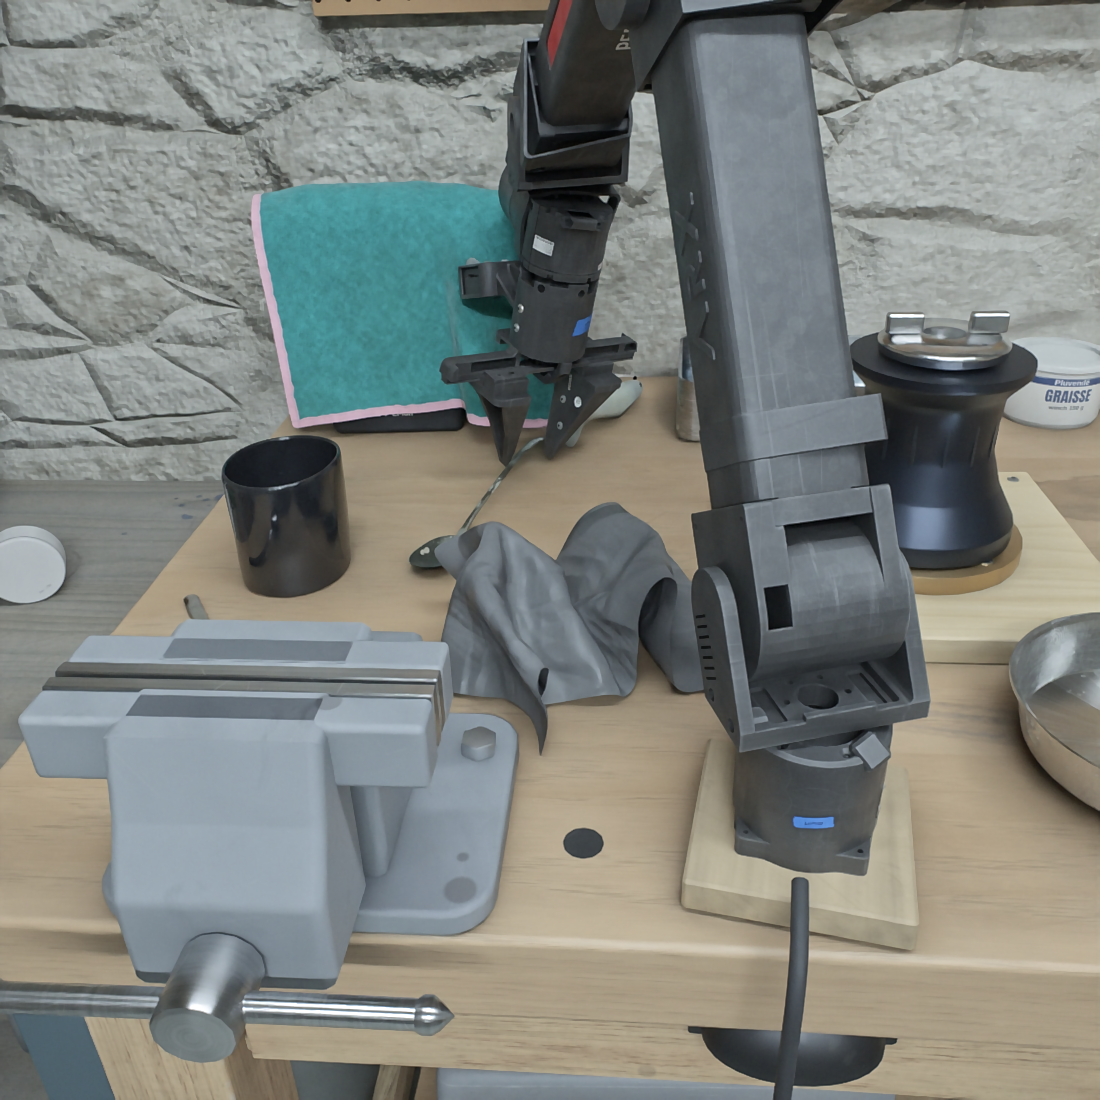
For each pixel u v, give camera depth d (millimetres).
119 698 353
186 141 920
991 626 564
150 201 949
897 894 402
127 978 439
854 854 407
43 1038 820
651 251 936
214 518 747
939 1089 522
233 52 880
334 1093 1296
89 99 908
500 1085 861
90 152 931
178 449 1077
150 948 353
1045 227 900
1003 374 556
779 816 403
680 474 791
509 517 735
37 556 859
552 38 561
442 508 751
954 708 530
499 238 802
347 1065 1329
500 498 763
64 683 362
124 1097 562
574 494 765
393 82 881
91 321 1012
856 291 940
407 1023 325
